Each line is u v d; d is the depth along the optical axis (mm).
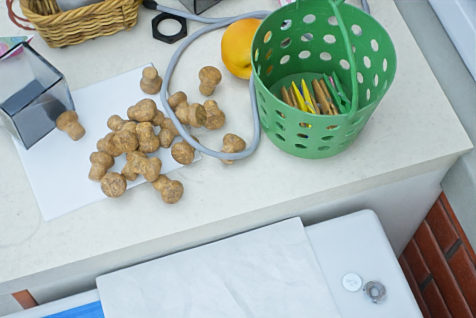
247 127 869
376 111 886
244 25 852
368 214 884
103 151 829
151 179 799
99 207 811
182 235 813
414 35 962
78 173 831
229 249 855
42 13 938
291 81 901
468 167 867
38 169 832
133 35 932
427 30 967
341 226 874
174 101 852
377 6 969
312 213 895
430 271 1117
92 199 815
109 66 907
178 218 808
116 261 818
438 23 974
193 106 824
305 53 927
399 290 837
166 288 824
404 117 883
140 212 810
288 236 864
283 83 899
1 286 774
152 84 873
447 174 922
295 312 819
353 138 832
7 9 947
